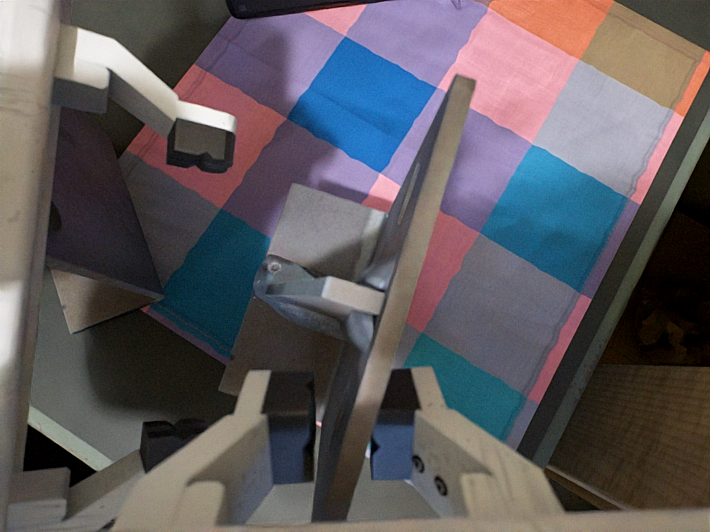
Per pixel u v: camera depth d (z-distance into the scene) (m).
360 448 0.080
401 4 0.283
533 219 0.259
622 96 0.276
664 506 0.218
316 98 0.269
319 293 0.094
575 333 0.248
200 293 0.245
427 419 0.083
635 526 0.053
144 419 0.232
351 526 0.053
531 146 0.268
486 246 0.255
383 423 0.087
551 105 0.274
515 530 0.052
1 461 0.098
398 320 0.084
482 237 0.256
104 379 0.235
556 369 0.244
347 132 0.266
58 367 0.236
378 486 0.230
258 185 0.258
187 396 0.235
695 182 0.733
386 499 0.229
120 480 0.118
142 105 0.126
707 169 0.697
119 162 0.257
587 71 0.279
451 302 0.248
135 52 0.272
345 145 0.264
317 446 0.233
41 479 0.117
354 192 0.259
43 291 0.243
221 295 0.245
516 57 0.279
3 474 0.098
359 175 0.261
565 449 0.324
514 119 0.271
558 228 0.259
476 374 0.242
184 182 0.256
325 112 0.267
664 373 0.273
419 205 0.087
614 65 0.280
